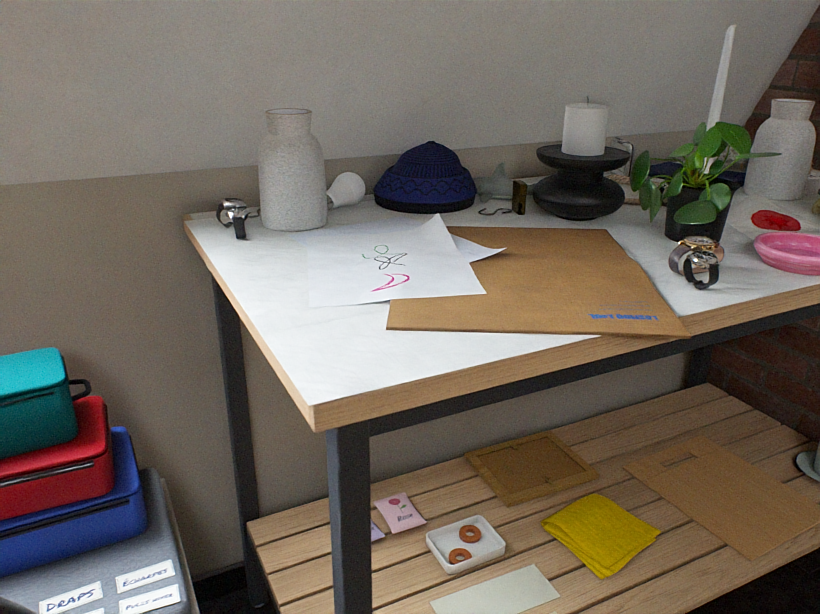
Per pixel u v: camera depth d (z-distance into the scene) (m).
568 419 1.844
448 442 1.670
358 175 1.305
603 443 1.635
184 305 1.242
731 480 1.501
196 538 1.436
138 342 1.228
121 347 1.217
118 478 1.024
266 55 1.067
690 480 1.499
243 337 1.318
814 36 1.545
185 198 1.174
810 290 0.881
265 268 0.914
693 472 1.526
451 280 0.859
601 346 0.737
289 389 0.664
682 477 1.509
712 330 0.818
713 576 1.247
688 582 1.233
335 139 1.240
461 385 0.665
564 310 0.780
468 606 1.174
